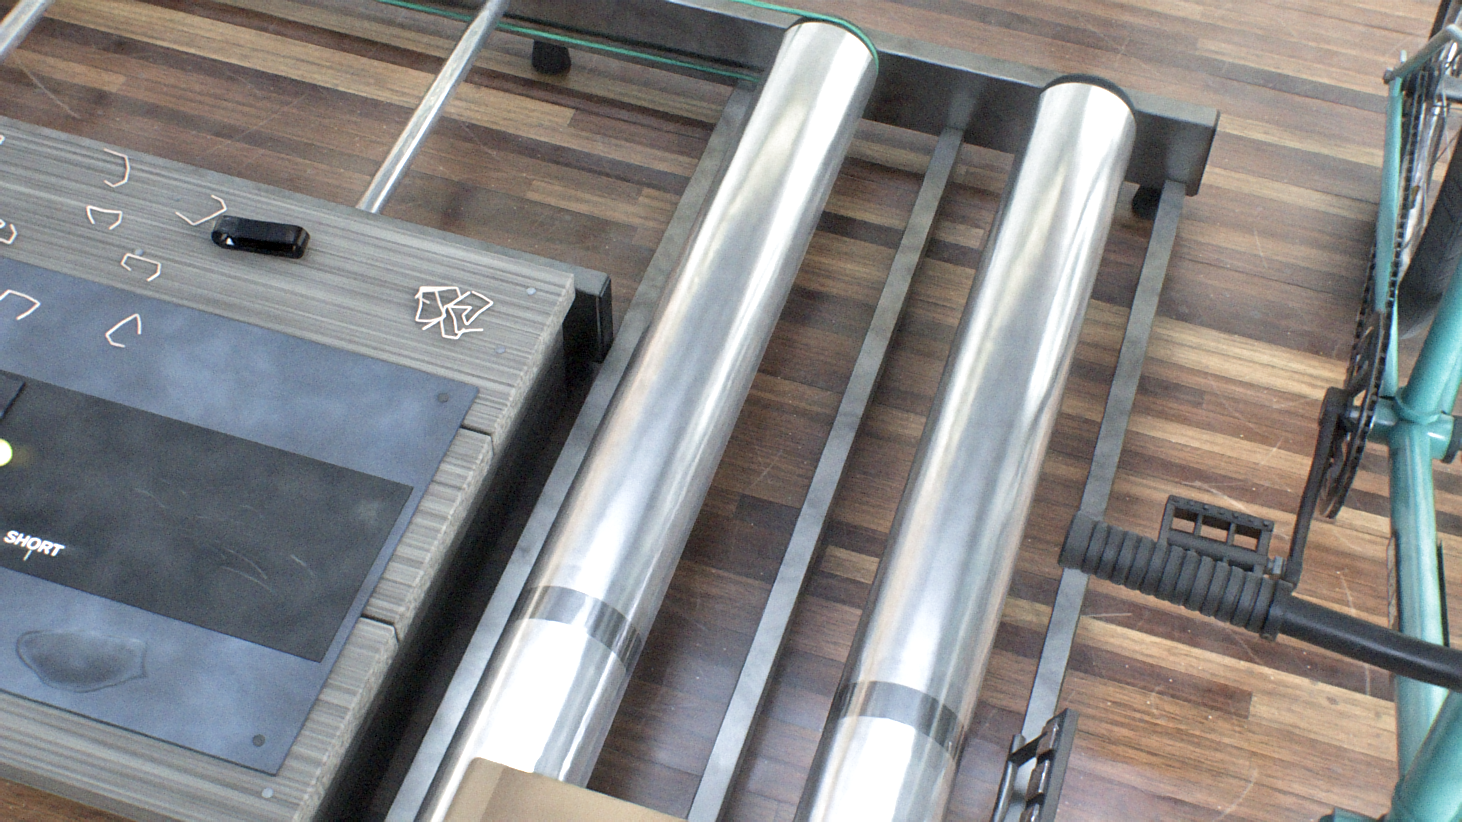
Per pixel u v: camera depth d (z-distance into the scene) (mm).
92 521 1639
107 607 1589
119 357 1753
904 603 1611
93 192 1885
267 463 1681
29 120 2196
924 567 1631
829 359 2005
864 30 2106
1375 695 1772
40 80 2237
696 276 1831
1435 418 1670
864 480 1910
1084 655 1792
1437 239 1747
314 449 1694
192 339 1768
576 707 1554
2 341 1761
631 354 1817
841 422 1878
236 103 2221
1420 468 1604
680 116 2226
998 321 1805
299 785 1498
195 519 1643
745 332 1811
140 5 2322
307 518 1646
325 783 1524
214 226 1833
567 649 1574
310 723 1531
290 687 1546
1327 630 1068
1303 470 1930
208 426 1706
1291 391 1993
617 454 1698
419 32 2304
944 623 1598
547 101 2236
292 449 1693
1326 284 2087
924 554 1641
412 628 1669
